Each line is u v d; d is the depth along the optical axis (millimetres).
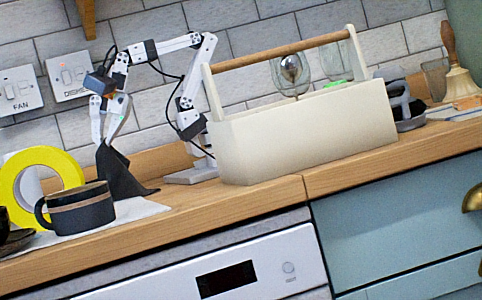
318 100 1700
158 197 1844
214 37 1971
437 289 1736
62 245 1561
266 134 1676
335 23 2323
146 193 1912
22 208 1761
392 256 1714
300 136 1691
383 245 1710
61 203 1613
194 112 1962
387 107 1733
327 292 1665
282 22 2289
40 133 2148
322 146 1702
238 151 1665
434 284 1735
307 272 1651
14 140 2134
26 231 1654
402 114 1842
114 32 2189
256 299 1628
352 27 1783
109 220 1636
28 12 2141
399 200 1717
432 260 1733
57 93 2120
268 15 2281
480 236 1757
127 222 1620
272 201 1626
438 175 1736
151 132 2210
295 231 1646
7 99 2094
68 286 1556
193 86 1962
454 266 1744
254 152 1670
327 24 2318
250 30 2270
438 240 1736
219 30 2251
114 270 1574
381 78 1732
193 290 1601
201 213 1595
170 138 2222
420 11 2379
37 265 1528
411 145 1690
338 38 1782
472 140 1719
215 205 1601
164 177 2044
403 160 1686
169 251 1597
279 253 1639
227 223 1607
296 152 1689
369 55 2345
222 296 1614
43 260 1531
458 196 1746
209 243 1614
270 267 1635
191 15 2234
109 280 1572
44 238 1670
